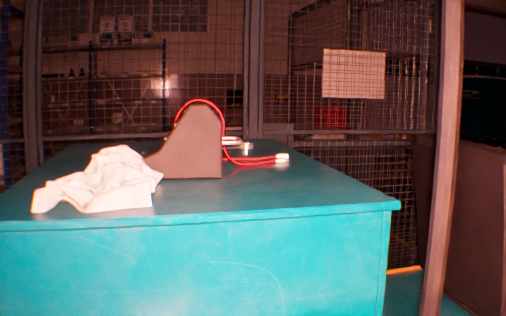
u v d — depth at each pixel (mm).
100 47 4745
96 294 541
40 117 2065
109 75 4846
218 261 585
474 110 9340
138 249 548
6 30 1946
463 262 1169
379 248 657
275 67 5895
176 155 744
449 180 652
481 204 1046
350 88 2739
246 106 2397
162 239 556
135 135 2245
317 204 615
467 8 6531
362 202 631
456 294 1295
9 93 2109
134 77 5255
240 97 5535
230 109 5825
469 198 1090
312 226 616
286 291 624
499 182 964
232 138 849
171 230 557
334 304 653
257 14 2301
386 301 1373
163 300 571
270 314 624
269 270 610
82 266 529
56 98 4780
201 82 5638
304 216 600
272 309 623
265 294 615
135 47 4934
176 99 5583
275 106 6002
